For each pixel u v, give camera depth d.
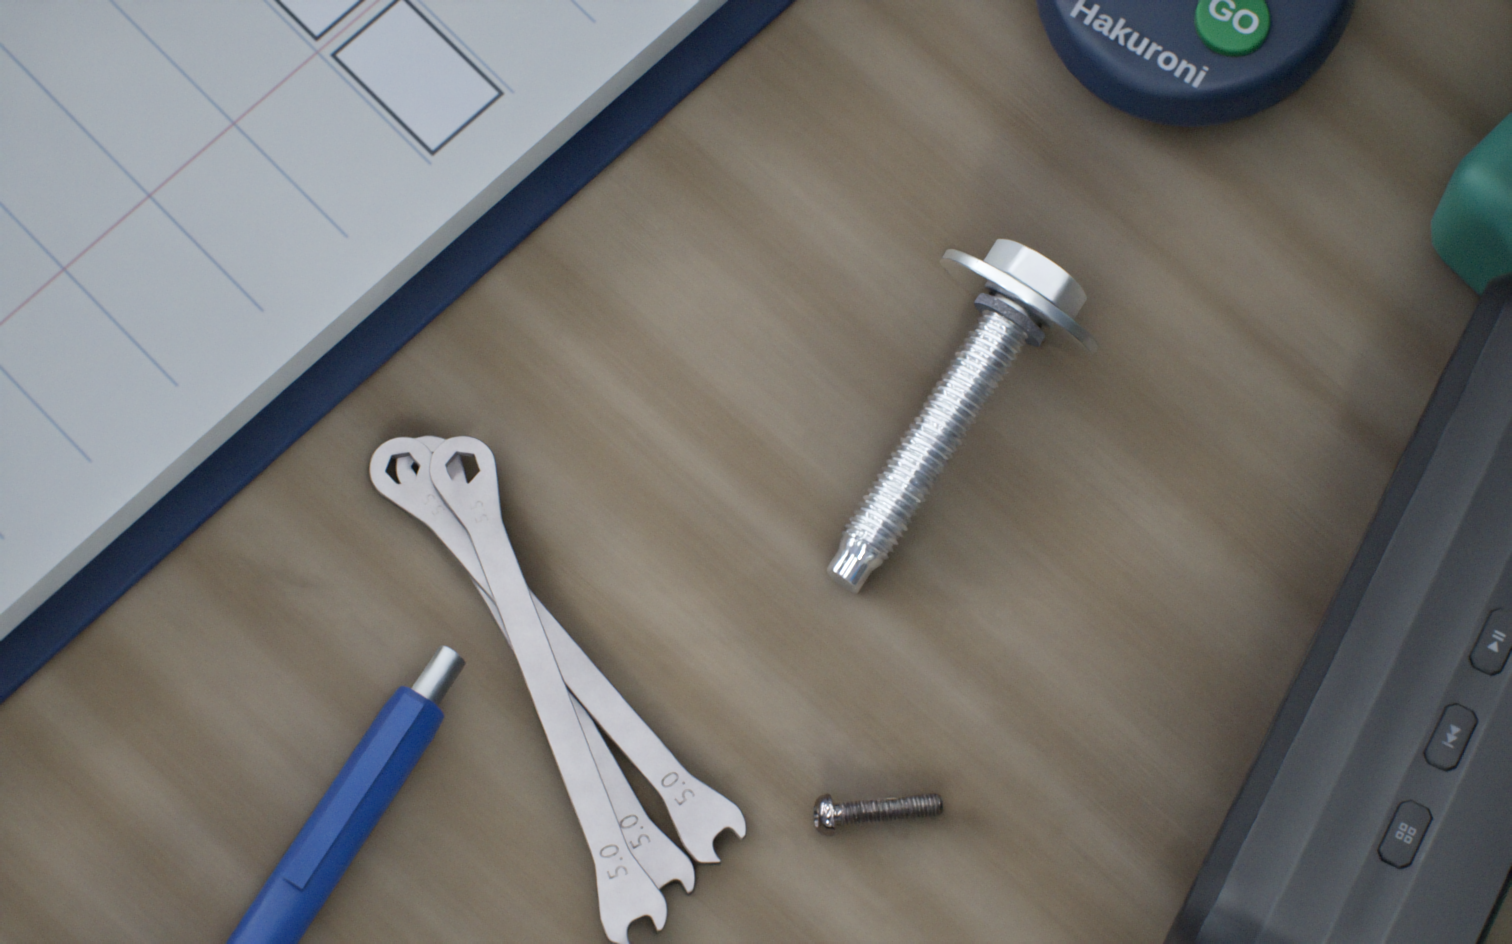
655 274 0.808
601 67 0.806
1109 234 0.815
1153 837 0.777
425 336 0.802
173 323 0.785
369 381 0.798
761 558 0.791
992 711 0.783
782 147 0.818
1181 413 0.804
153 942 0.762
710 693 0.782
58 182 0.793
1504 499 0.729
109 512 0.773
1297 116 0.825
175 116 0.799
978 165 0.819
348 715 0.777
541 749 0.777
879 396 0.802
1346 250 0.817
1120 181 0.819
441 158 0.799
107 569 0.781
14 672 0.773
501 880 0.768
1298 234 0.817
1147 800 0.779
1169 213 0.817
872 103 0.822
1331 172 0.822
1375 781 0.712
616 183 0.814
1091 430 0.802
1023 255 0.786
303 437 0.794
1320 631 0.725
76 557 0.774
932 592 0.790
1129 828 0.777
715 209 0.813
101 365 0.782
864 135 0.820
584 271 0.808
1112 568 0.793
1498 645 0.719
